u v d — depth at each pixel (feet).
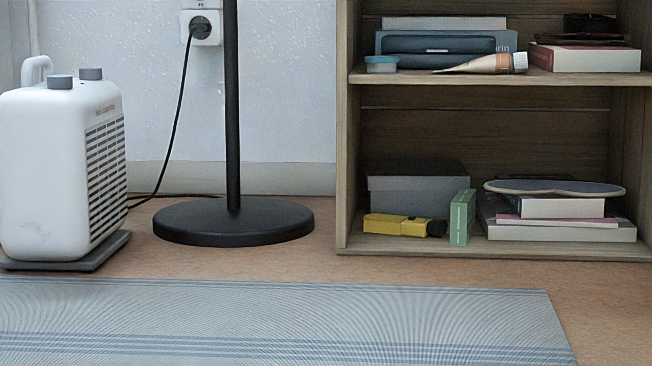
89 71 4.571
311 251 4.649
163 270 4.342
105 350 3.342
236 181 5.040
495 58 4.474
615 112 5.403
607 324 3.660
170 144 5.357
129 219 5.281
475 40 4.664
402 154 5.701
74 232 4.202
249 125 5.843
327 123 5.801
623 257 4.473
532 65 4.991
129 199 5.745
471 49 4.672
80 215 4.208
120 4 5.773
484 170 5.678
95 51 5.839
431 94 5.622
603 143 5.591
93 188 4.294
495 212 4.992
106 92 4.513
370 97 5.655
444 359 3.262
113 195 4.583
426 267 4.388
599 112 5.560
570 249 4.576
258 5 5.705
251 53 5.761
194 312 3.726
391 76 4.443
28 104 4.108
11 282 4.104
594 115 5.566
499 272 4.314
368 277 4.238
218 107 5.839
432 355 3.296
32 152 4.132
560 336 3.477
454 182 5.104
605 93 5.538
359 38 5.392
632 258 4.470
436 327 3.565
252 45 5.752
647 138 4.663
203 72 5.807
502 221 4.741
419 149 5.687
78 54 5.851
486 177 5.684
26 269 4.360
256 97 5.808
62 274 4.284
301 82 5.768
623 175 5.171
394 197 5.139
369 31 5.585
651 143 4.584
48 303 3.834
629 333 3.567
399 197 5.139
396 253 4.560
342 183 4.520
